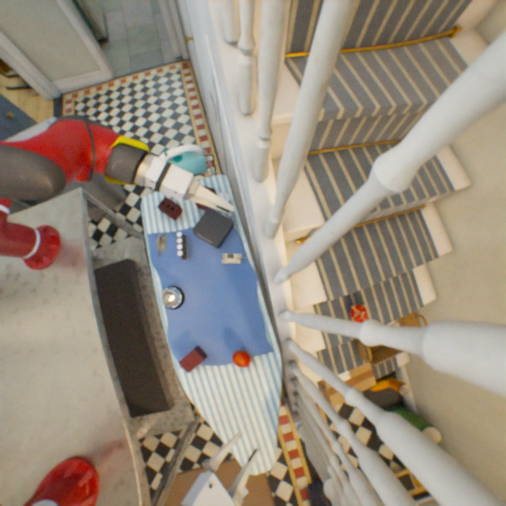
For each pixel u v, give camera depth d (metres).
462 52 0.593
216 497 0.295
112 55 2.327
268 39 0.210
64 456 0.670
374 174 0.131
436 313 1.064
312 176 0.701
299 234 0.816
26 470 0.662
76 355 0.753
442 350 0.101
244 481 0.340
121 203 1.831
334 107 0.513
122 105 2.110
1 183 0.247
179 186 0.420
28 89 2.185
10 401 0.709
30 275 0.823
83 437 0.684
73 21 1.717
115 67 2.272
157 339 1.446
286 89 0.532
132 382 1.280
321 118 0.534
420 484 1.263
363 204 0.162
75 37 1.815
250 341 0.769
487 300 0.773
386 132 0.685
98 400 0.716
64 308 0.794
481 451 0.980
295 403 1.151
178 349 0.759
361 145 0.725
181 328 0.777
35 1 1.615
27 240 0.721
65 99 2.152
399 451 0.163
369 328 0.199
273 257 0.654
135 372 1.296
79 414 0.702
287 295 0.733
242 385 0.734
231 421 0.702
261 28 0.205
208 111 1.570
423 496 1.333
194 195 0.447
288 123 0.568
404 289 1.044
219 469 1.352
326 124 0.594
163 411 1.242
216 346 0.764
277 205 0.425
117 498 0.644
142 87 2.173
